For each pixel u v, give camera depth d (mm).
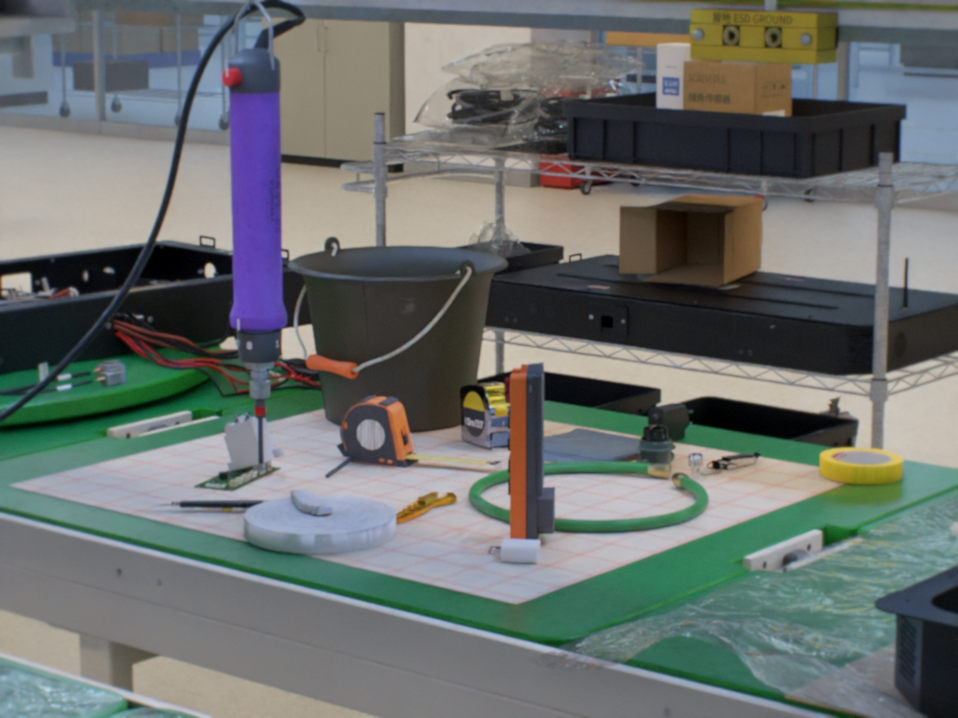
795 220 11735
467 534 2912
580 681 2460
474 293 3453
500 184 5584
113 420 3552
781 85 4939
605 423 3529
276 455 3214
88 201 12501
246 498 3088
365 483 3166
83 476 3205
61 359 3751
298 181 13363
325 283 3426
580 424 3522
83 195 12753
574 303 4957
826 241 11020
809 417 5059
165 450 3356
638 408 5233
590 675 2450
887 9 1398
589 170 12733
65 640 5113
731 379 7873
